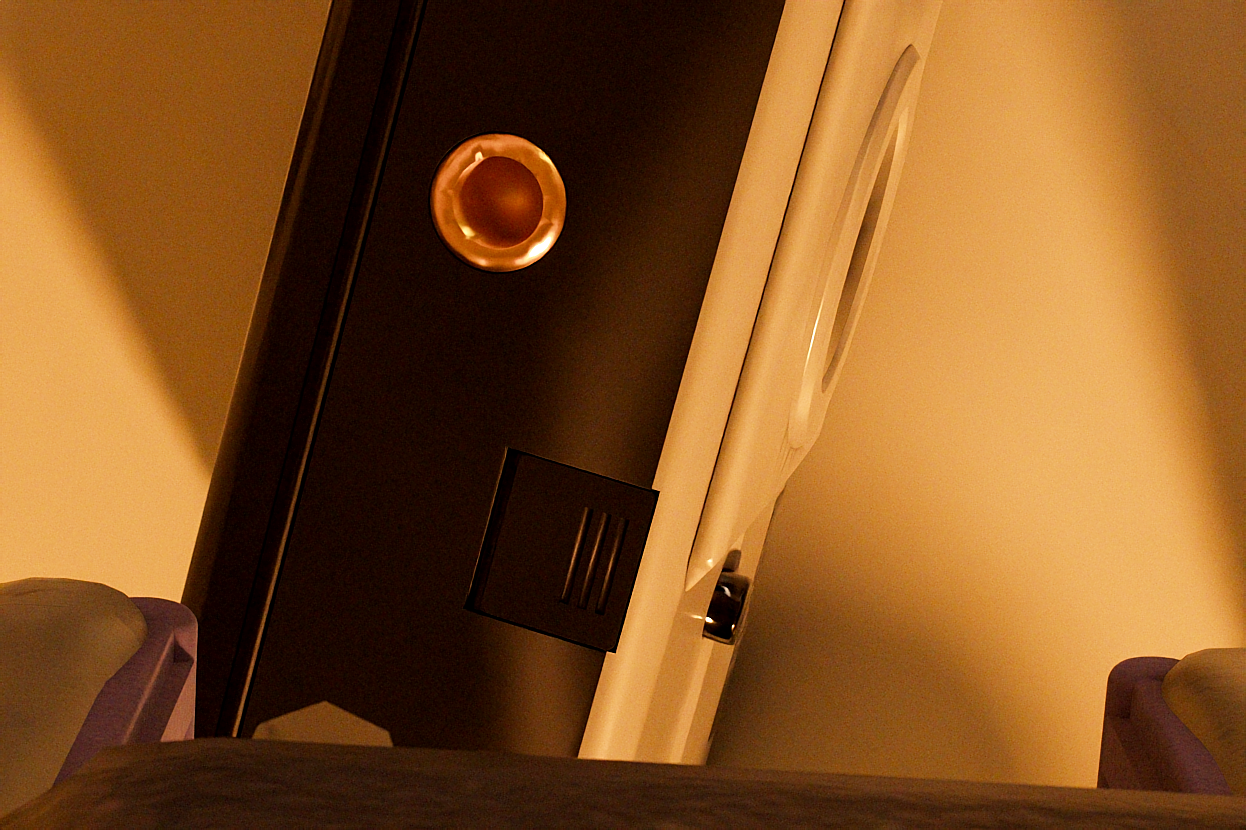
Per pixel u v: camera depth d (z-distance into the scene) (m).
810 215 0.247
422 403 0.251
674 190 0.245
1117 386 0.304
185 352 0.318
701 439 0.249
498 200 0.255
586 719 0.252
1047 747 0.309
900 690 0.311
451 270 0.249
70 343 0.320
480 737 0.254
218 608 0.256
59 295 0.320
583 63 0.245
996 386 0.306
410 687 0.254
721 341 0.247
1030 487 0.307
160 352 0.319
